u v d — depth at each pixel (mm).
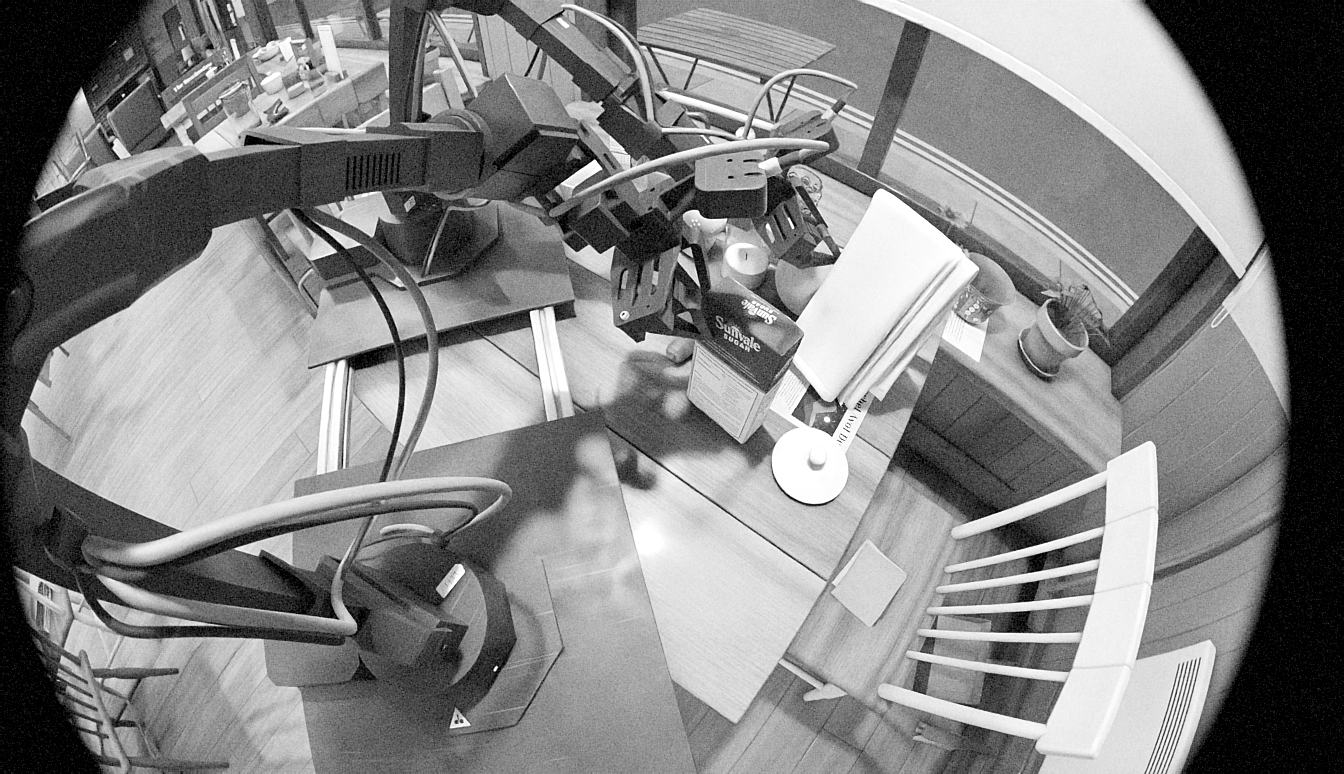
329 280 595
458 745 342
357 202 701
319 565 238
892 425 542
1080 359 770
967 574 1154
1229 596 379
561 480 467
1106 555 393
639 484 505
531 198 682
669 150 392
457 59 316
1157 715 397
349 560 197
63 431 1226
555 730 355
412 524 400
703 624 436
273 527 109
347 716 343
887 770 908
